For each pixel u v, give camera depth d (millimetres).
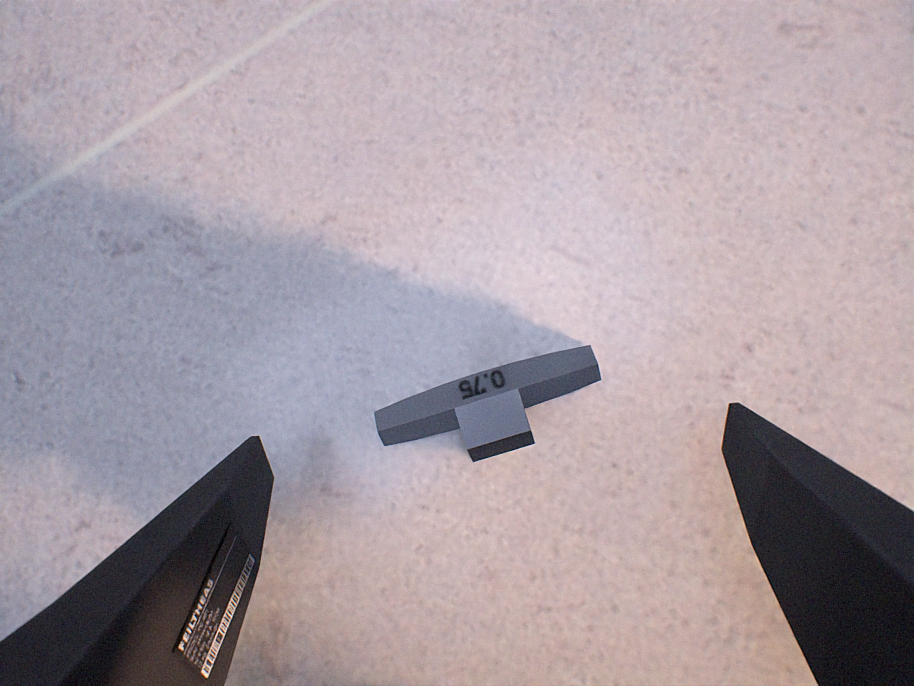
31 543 127
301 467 123
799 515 81
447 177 124
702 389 116
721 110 119
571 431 118
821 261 116
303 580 121
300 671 120
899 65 117
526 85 124
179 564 82
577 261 120
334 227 126
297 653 120
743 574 113
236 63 130
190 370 126
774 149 118
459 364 121
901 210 115
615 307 119
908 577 64
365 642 119
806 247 116
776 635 112
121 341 128
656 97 121
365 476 121
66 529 126
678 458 115
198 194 129
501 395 112
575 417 118
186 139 130
